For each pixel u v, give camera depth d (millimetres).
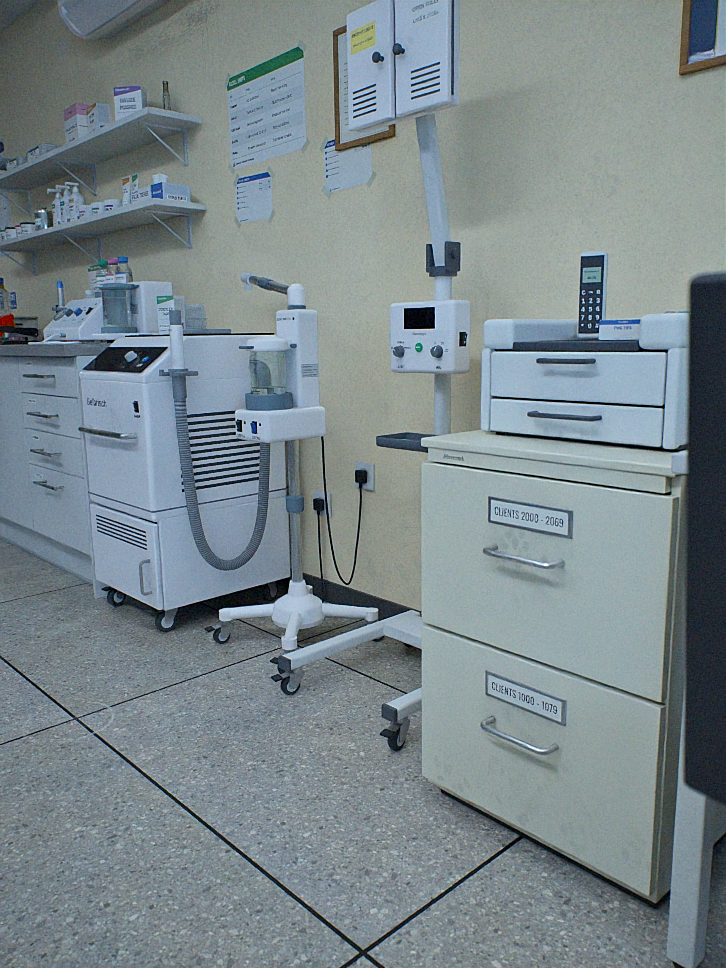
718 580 394
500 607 1316
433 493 1392
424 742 1499
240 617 2310
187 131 2922
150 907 1250
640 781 1165
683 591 1123
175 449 2317
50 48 3654
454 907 1239
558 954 1142
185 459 2266
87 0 2958
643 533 1106
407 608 2387
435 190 1827
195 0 2772
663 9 1602
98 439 2494
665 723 1144
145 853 1382
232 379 2422
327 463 2589
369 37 1750
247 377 2459
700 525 396
